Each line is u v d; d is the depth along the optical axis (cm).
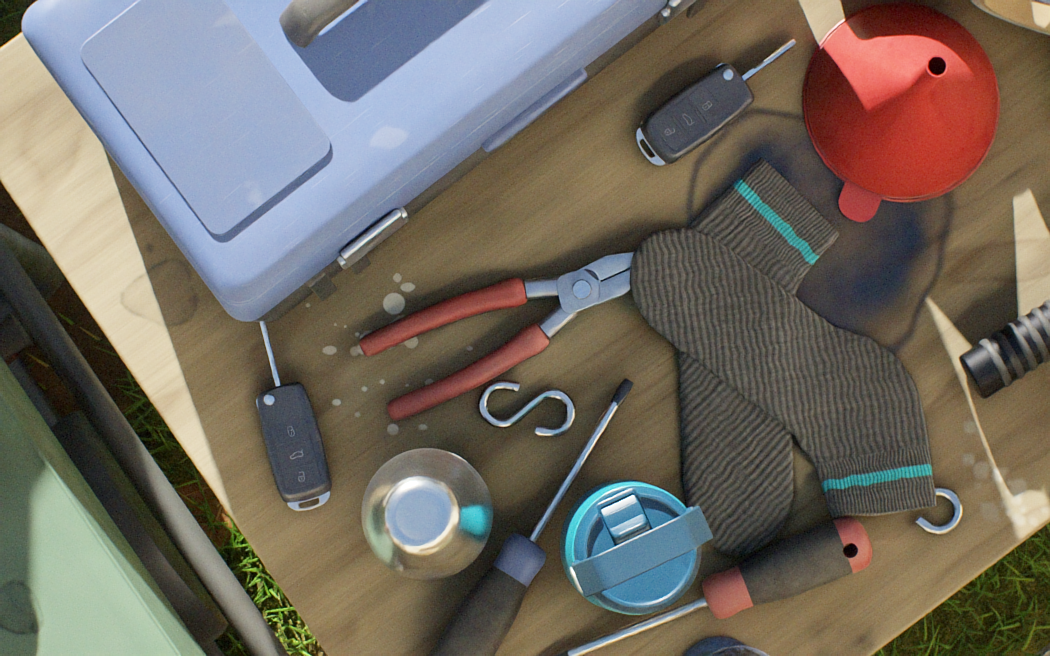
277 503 154.0
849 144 153.1
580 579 132.2
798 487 154.1
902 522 154.0
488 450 154.2
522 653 153.4
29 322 193.8
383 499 128.2
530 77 137.9
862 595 153.7
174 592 207.3
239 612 192.1
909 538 153.9
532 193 155.3
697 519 131.9
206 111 137.3
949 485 154.2
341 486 154.0
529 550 151.4
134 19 137.6
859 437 153.7
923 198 155.0
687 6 145.9
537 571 152.2
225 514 233.5
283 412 152.8
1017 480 154.2
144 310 154.7
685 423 153.8
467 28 137.8
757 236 154.5
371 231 140.4
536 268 155.0
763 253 154.4
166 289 154.8
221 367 154.5
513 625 153.5
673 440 154.3
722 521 153.3
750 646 153.5
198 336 154.6
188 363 154.5
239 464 154.1
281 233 137.0
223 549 233.5
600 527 135.3
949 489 153.5
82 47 137.5
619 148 155.5
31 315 193.6
